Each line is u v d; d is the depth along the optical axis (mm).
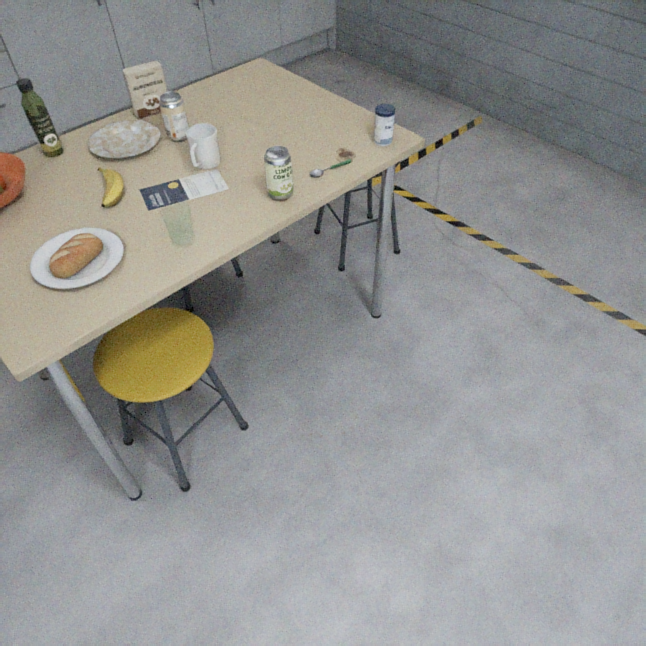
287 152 1309
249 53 3261
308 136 1579
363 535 1577
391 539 1569
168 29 2843
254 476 1699
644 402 1862
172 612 1450
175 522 1607
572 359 1984
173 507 1637
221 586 1491
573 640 1399
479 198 2616
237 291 2225
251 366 1976
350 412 1847
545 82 2777
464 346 2028
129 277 1204
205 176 1450
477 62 2997
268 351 2021
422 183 2700
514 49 2805
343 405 1865
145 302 1163
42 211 1361
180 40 2920
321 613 1445
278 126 1616
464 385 1914
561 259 2332
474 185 2685
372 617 1438
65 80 2632
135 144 1550
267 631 1418
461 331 2075
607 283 2235
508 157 2843
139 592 1483
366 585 1489
